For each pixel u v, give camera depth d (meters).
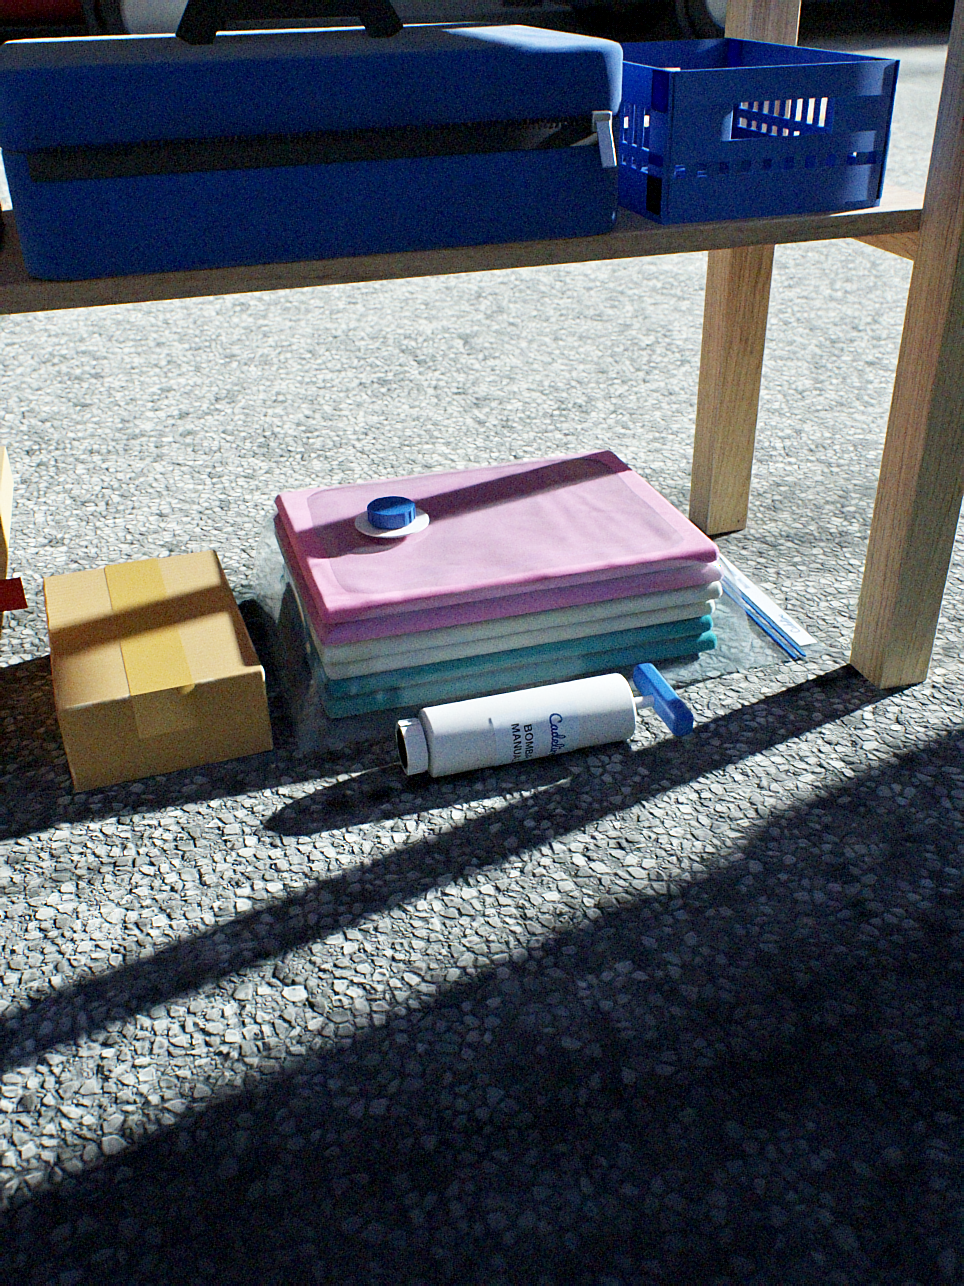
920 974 0.774
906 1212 0.629
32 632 1.180
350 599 0.993
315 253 0.781
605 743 0.988
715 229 0.861
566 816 0.919
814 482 1.469
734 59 1.065
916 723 1.019
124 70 0.700
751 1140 0.669
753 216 0.880
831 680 1.078
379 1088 0.704
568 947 0.800
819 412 1.683
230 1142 0.674
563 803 0.933
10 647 1.154
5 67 0.694
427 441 1.611
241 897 0.847
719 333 1.237
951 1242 0.615
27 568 1.302
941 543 1.001
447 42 0.805
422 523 1.093
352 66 0.733
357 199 0.772
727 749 0.991
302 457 1.569
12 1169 0.661
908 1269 0.602
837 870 0.861
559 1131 0.676
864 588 1.058
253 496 1.461
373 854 0.884
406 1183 0.650
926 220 0.897
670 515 1.126
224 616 1.035
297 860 0.880
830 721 1.023
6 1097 0.703
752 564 1.281
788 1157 0.660
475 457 1.558
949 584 1.234
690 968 0.781
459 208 0.794
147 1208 0.639
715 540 1.331
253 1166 0.660
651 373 1.845
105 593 1.076
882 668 1.052
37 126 0.699
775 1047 0.725
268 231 0.765
